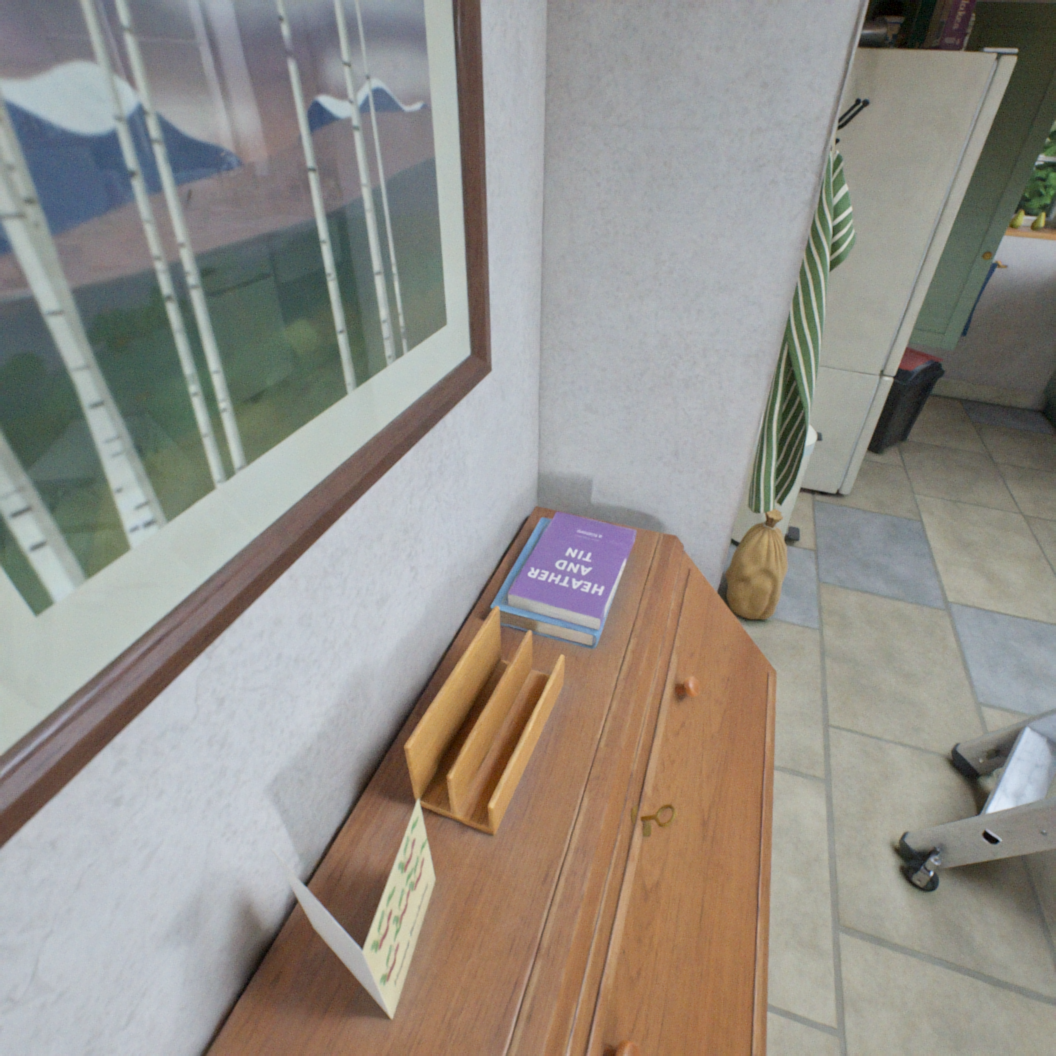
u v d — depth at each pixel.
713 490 0.995
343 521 0.514
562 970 0.506
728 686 0.928
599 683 0.750
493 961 0.509
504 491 0.918
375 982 0.423
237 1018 0.472
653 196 0.774
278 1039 0.463
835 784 1.747
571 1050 0.481
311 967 0.500
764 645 2.174
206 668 0.393
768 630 2.234
